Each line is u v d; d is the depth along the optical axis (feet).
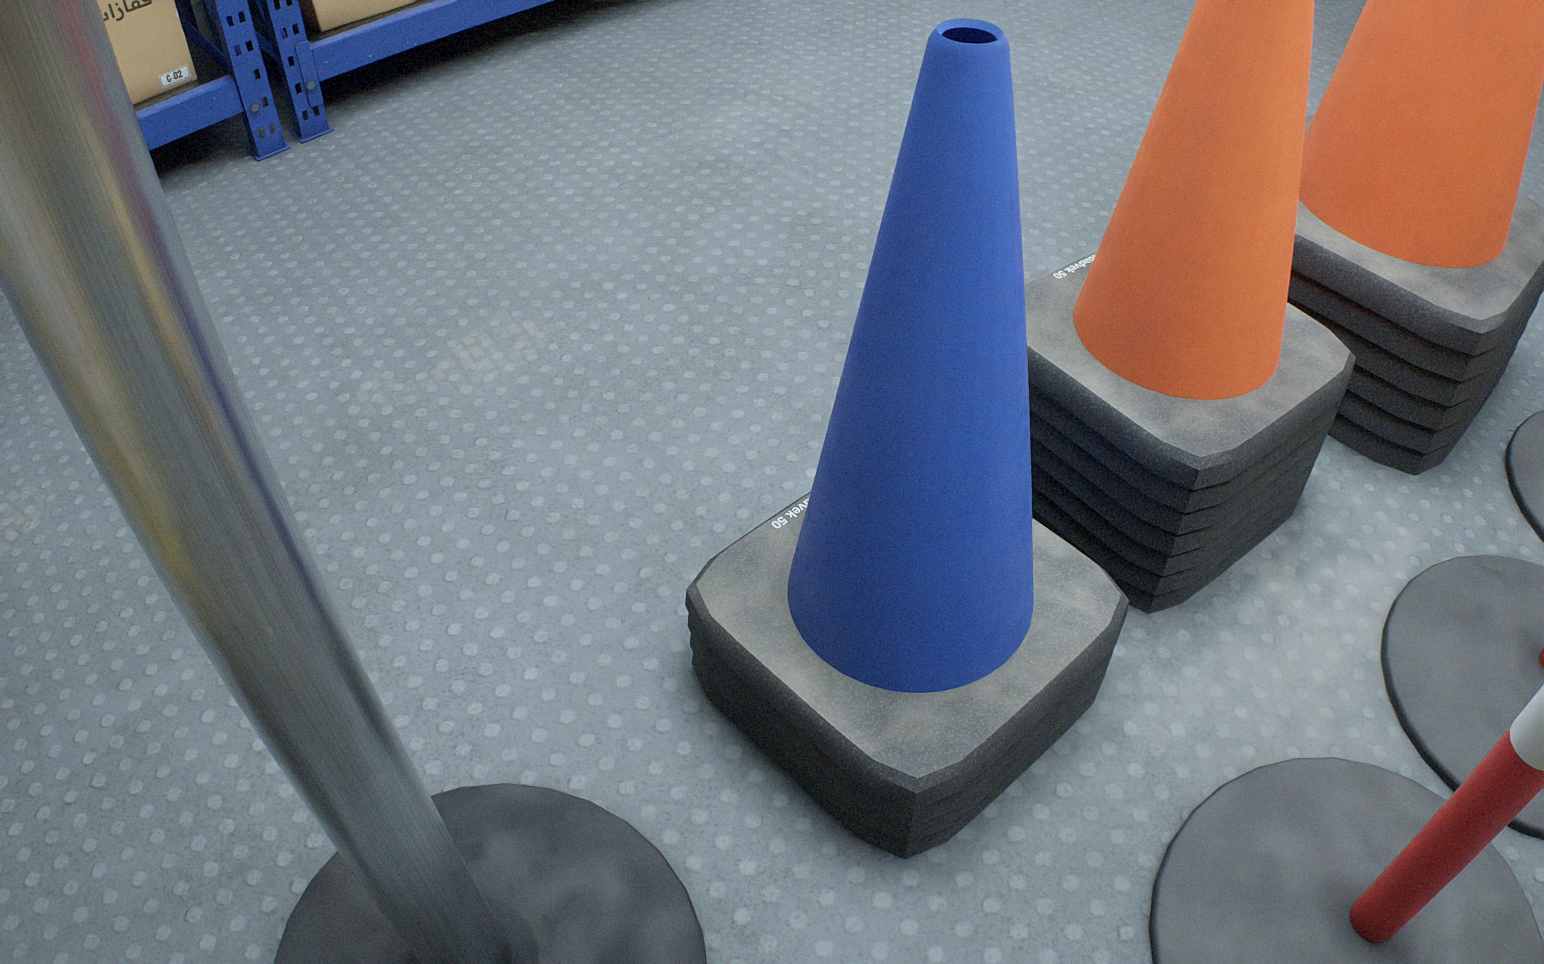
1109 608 2.911
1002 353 2.221
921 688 2.728
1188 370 3.046
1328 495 3.699
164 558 1.278
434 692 3.180
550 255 4.790
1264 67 2.527
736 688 2.958
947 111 1.908
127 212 1.001
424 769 2.994
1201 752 2.994
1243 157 2.669
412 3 5.834
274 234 5.013
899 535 2.465
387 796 1.769
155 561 1.293
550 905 2.583
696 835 2.857
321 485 3.798
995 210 2.023
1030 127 5.609
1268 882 2.583
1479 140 3.245
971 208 2.005
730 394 4.108
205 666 3.233
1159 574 3.226
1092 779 2.949
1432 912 2.452
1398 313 3.455
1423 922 2.433
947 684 2.730
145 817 2.847
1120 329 3.109
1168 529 3.102
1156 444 2.977
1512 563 3.381
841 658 2.758
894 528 2.458
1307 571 3.455
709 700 3.162
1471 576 3.326
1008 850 2.806
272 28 5.226
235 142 5.748
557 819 2.819
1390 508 3.648
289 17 5.236
